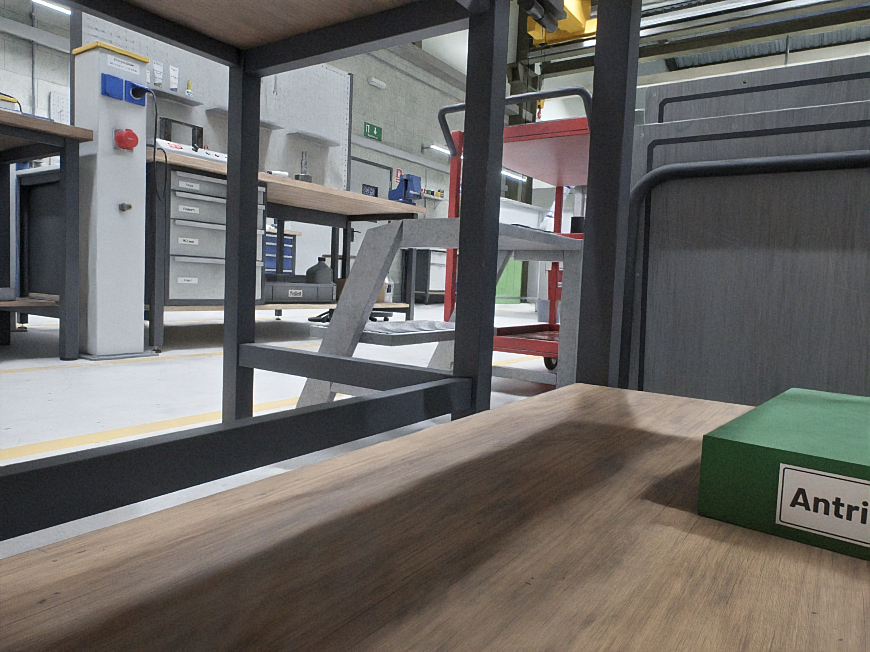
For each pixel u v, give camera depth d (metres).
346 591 0.272
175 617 0.246
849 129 0.918
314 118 4.242
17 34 5.097
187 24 1.202
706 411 0.723
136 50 3.178
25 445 1.229
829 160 0.915
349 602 0.263
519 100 1.771
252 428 0.639
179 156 2.645
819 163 0.923
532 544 0.330
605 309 0.881
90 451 0.521
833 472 0.336
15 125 2.144
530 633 0.245
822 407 0.494
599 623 0.255
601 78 0.875
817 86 1.074
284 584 0.276
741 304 1.031
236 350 1.363
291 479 0.418
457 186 2.036
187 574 0.281
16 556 0.291
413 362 2.739
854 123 0.914
